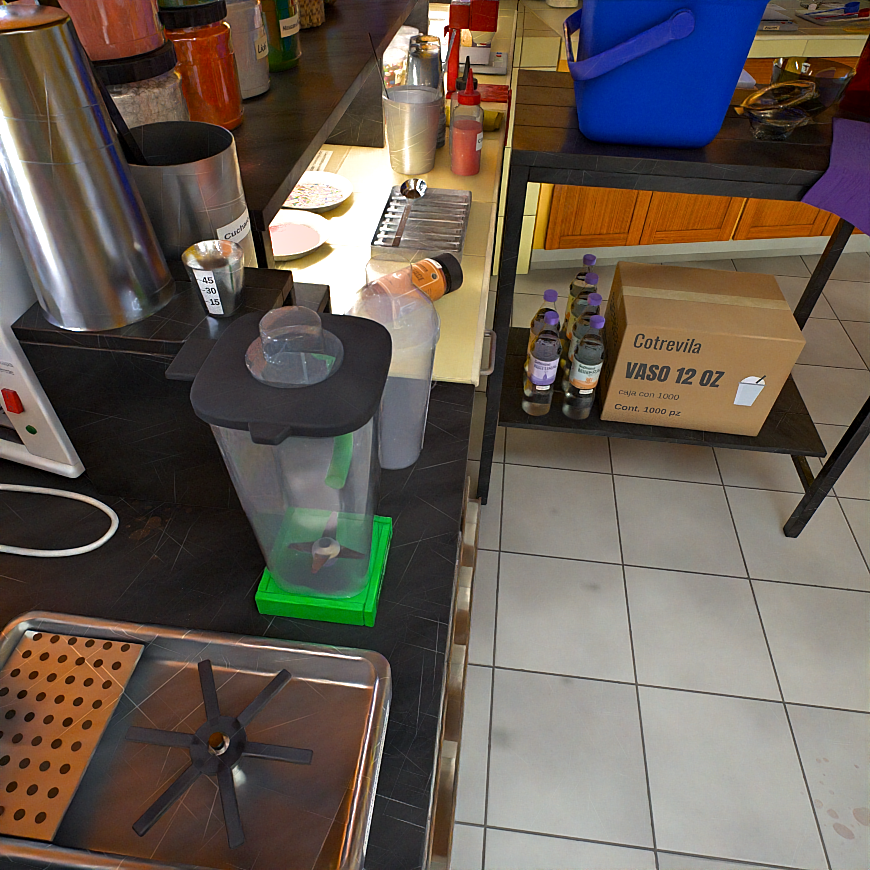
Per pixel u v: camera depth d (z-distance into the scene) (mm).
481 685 1458
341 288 982
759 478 1944
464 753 1351
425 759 494
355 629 571
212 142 642
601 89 1098
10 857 405
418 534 649
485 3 1521
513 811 1275
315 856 441
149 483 650
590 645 1536
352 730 503
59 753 459
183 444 602
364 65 1116
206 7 764
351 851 411
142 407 574
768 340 1440
